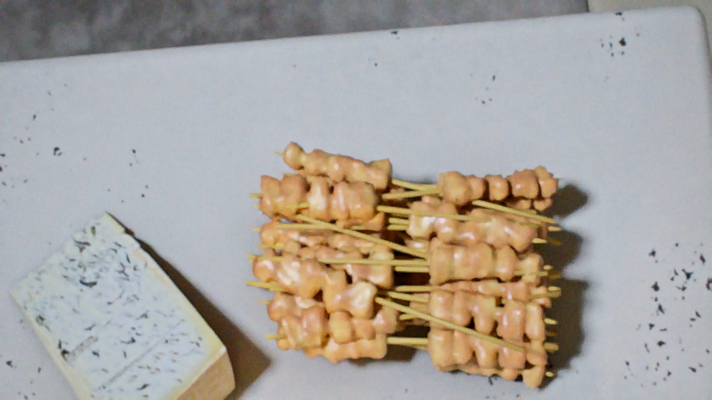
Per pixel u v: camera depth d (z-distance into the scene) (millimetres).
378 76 1506
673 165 1482
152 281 1417
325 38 1520
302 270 1378
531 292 1389
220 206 1468
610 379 1423
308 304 1403
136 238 1459
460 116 1495
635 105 1499
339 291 1373
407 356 1428
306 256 1393
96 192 1471
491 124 1493
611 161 1483
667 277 1451
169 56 1512
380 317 1380
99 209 1466
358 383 1421
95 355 1391
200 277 1448
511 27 1523
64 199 1469
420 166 1481
